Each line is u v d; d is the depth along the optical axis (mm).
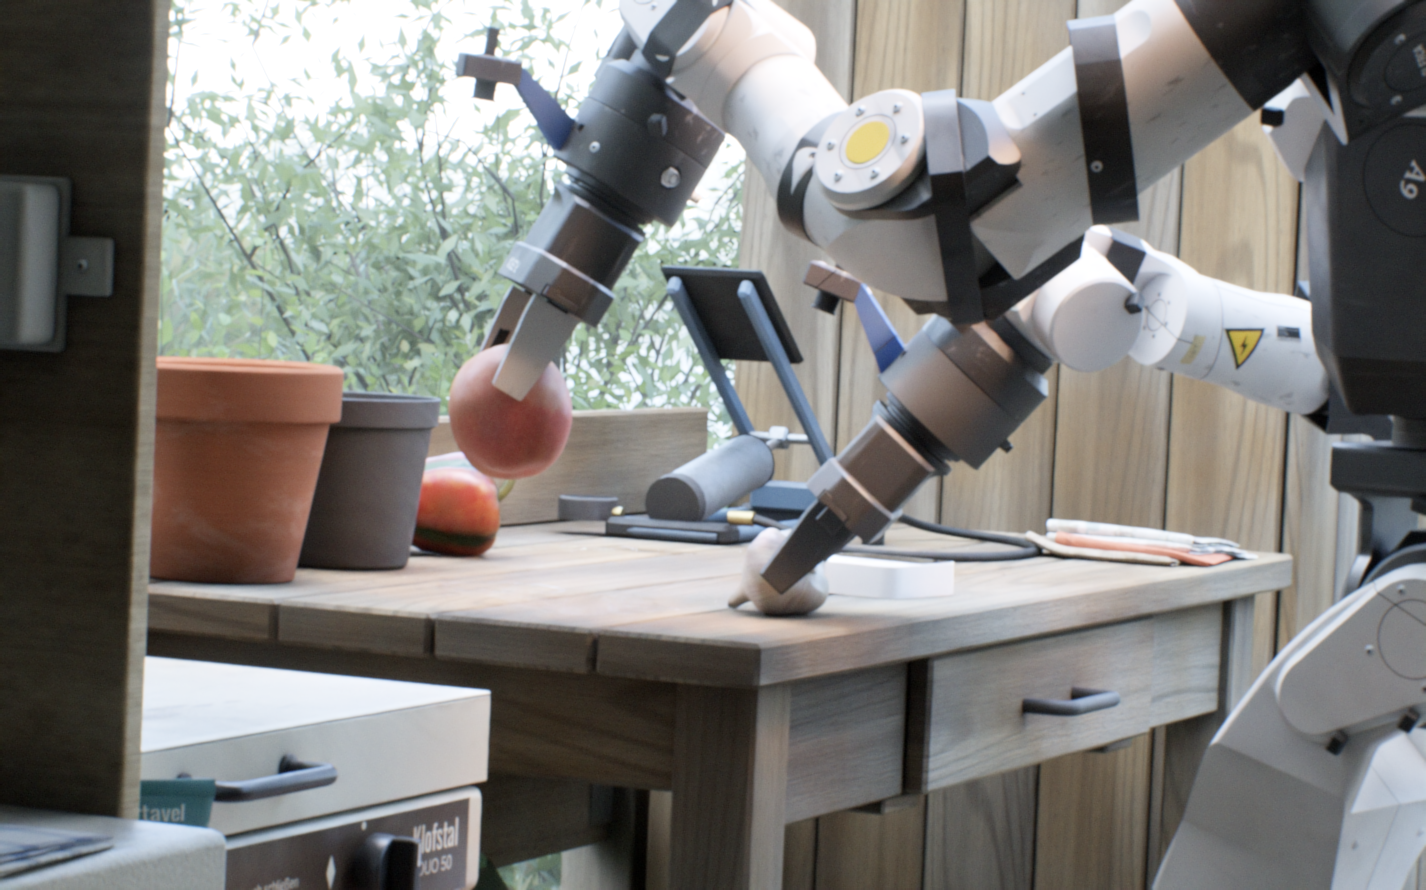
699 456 3648
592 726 2566
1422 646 2413
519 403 2525
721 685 2475
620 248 2522
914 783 2757
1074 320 2576
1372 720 2434
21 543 1726
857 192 2311
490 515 2984
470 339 8496
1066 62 2303
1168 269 2669
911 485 2609
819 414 3706
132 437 1702
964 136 2302
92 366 1709
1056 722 2976
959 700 2799
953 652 2790
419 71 8369
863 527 2600
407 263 8829
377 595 2663
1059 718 2982
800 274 3711
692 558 3094
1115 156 2284
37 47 1717
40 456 1721
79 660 1715
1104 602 3017
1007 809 3638
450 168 9315
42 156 1717
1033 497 3621
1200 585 3218
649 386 7995
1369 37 2216
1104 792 3600
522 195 9021
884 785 2729
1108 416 3590
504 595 2706
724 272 3297
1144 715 3154
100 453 1709
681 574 2942
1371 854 2517
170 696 2216
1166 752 3391
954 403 2602
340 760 2163
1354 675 2439
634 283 8066
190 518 2678
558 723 2575
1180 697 3281
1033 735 2935
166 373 2659
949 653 2783
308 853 2138
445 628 2551
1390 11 2207
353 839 2180
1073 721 3009
